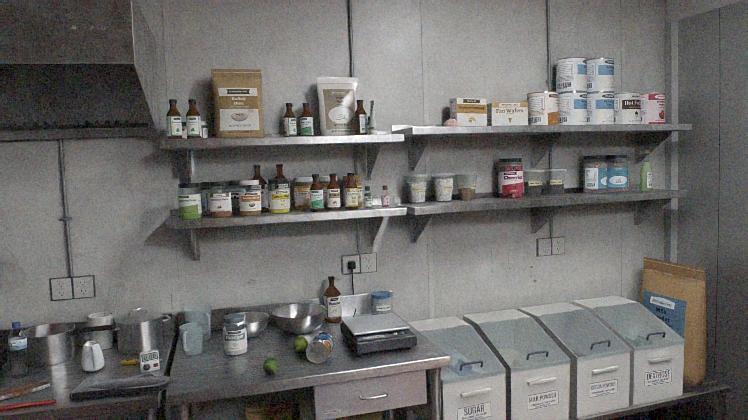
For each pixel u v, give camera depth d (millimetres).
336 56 2609
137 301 2433
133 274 2420
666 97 3160
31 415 1680
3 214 2255
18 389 1827
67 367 2072
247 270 2562
